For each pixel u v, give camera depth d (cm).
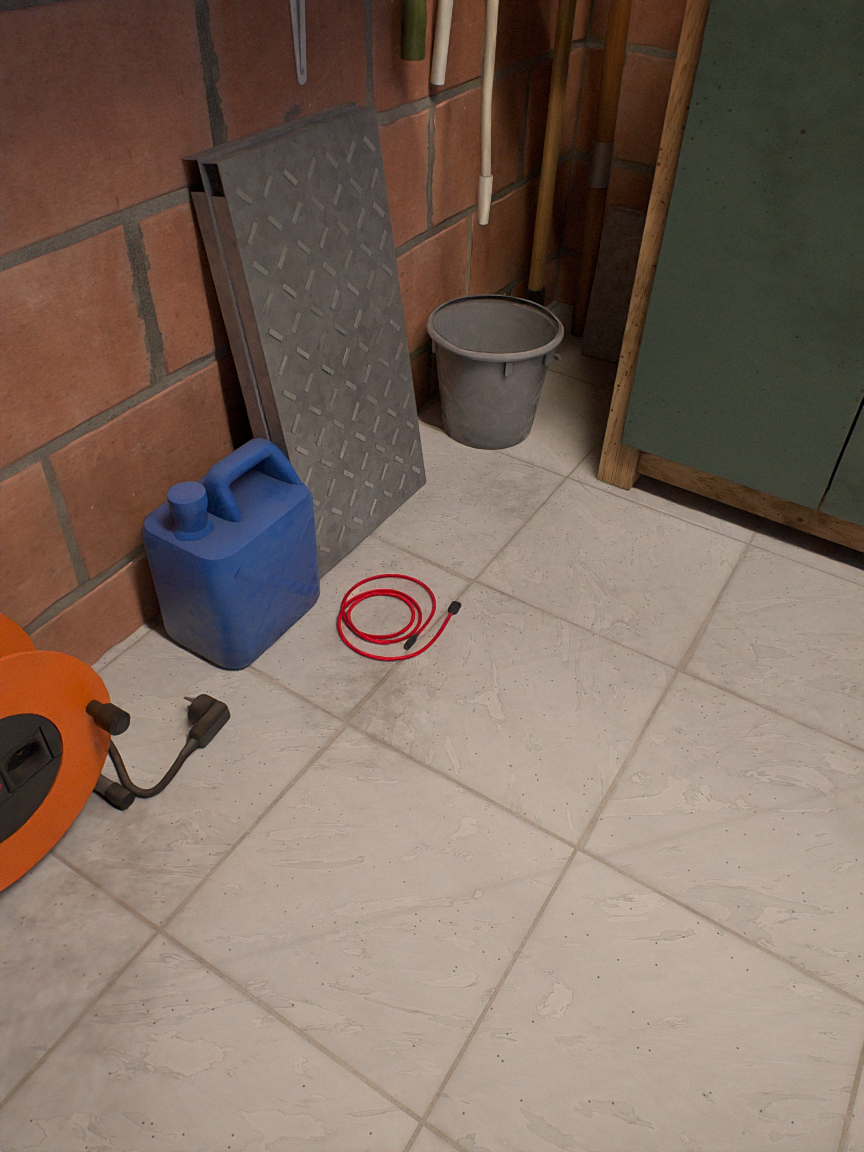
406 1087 77.3
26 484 93.2
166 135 91.7
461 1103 76.5
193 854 93.5
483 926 88.6
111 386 98.2
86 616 108.6
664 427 132.7
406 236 137.7
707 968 86.1
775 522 140.2
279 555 108.8
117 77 84.3
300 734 105.8
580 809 99.2
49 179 82.3
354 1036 80.4
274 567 108.8
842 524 129.6
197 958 85.3
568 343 183.9
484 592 125.7
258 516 105.8
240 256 98.3
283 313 106.3
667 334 124.1
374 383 125.4
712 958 86.8
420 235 141.5
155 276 97.4
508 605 123.8
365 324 120.3
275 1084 77.2
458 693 111.4
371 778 101.5
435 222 143.4
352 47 110.6
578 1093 77.4
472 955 86.3
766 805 100.4
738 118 104.1
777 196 106.5
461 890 91.4
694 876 93.4
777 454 125.3
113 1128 74.3
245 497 108.5
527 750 105.1
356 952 86.2
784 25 96.5
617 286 170.9
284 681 112.0
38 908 88.5
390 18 115.0
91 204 87.1
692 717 109.7
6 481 91.0
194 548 101.3
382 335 124.2
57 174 82.8
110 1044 79.2
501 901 90.7
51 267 86.0
